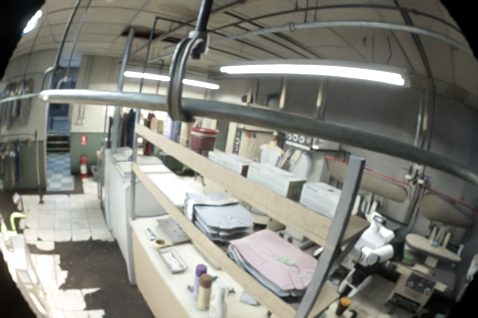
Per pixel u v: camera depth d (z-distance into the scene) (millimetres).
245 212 1095
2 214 1874
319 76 3908
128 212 1958
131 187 1815
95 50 3665
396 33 1341
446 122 2236
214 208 1071
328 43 2192
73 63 5069
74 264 2091
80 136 4564
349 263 2716
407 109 2743
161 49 3785
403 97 2774
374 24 914
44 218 2642
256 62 2592
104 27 2224
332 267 586
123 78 2531
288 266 778
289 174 796
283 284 678
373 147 393
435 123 2394
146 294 1790
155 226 1867
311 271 767
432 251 1720
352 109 3472
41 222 2507
